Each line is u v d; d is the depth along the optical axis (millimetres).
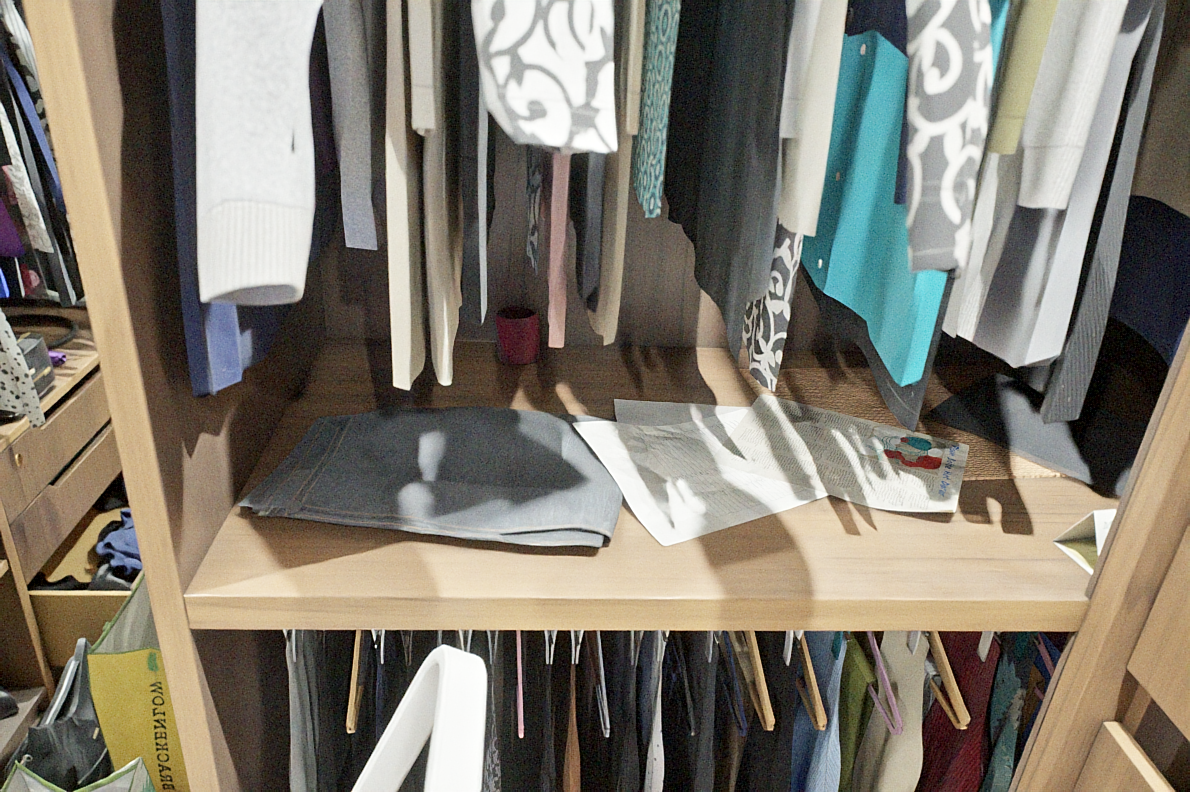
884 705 1189
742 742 1192
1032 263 831
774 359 953
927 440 1128
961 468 1067
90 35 598
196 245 716
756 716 1201
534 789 1386
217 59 547
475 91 674
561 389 1216
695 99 996
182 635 806
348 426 1042
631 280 1326
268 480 937
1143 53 726
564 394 1202
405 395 1173
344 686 1190
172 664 821
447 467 966
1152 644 806
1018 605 851
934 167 535
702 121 973
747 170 740
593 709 1206
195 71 718
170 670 824
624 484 966
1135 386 1336
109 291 658
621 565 863
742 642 1175
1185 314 923
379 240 945
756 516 953
